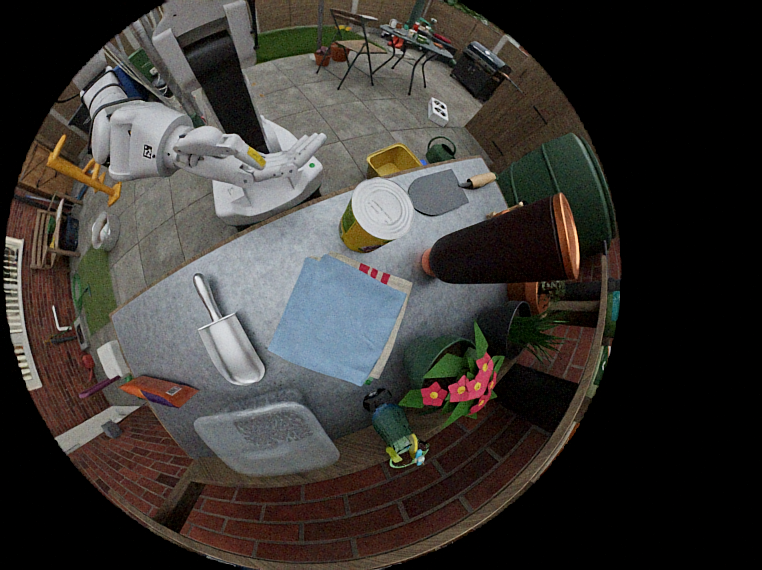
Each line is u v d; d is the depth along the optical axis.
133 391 0.201
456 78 1.389
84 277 1.115
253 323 0.286
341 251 0.294
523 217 0.089
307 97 1.249
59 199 0.814
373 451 0.205
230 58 0.208
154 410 0.267
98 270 1.126
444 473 0.164
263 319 0.286
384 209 0.195
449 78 1.372
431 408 0.193
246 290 0.289
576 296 0.173
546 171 0.250
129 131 0.098
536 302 0.193
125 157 0.119
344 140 1.218
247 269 0.291
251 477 0.195
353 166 1.201
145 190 1.181
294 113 1.233
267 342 0.284
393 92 1.277
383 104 1.257
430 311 0.290
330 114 1.234
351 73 1.290
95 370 1.046
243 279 0.290
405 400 0.203
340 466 0.195
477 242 0.152
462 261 0.180
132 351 0.276
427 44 0.573
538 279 0.084
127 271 1.135
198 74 0.211
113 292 1.122
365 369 0.267
